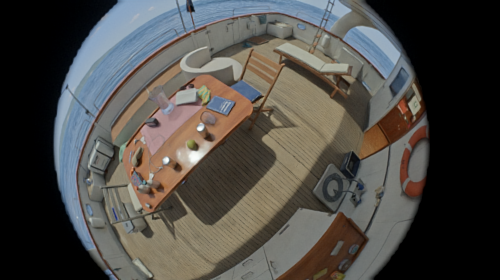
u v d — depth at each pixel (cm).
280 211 136.8
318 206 133.8
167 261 105.8
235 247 121.6
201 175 157.1
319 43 247.5
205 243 123.8
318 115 181.5
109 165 165.2
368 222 51.7
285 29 252.2
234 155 164.8
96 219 72.3
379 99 126.8
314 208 133.5
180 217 136.8
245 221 134.7
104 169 150.0
